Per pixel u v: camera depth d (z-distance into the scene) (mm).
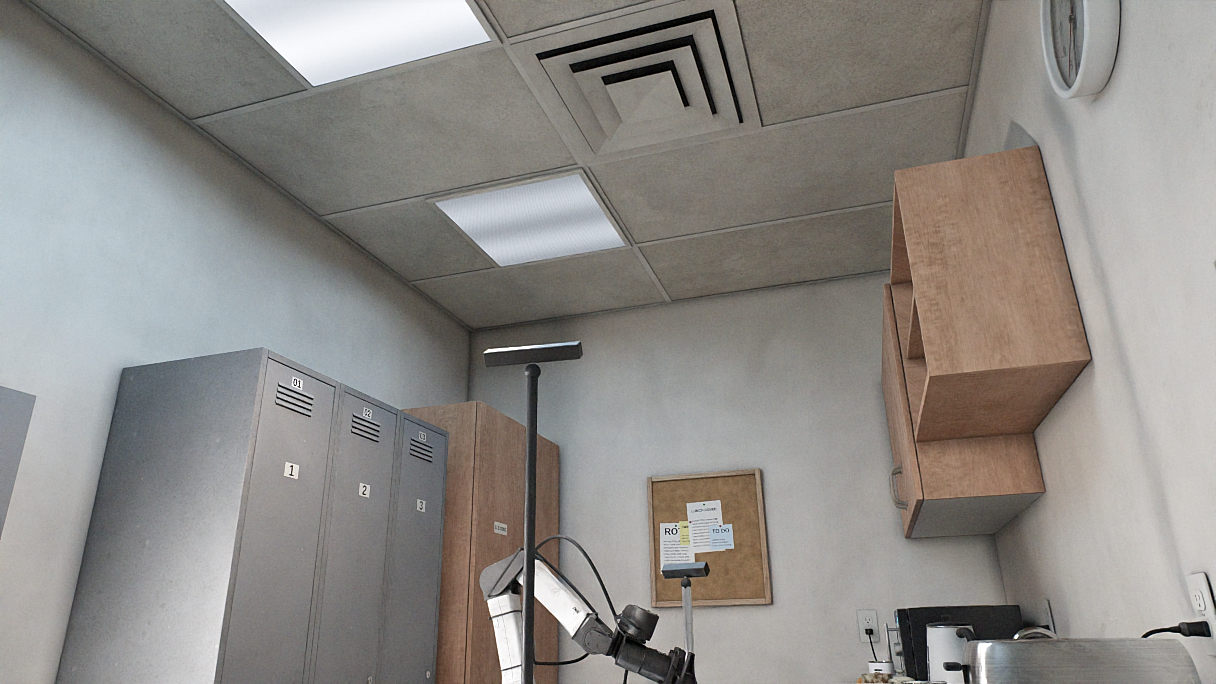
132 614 1764
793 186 2753
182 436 1893
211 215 2398
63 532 1831
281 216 2707
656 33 2007
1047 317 1573
